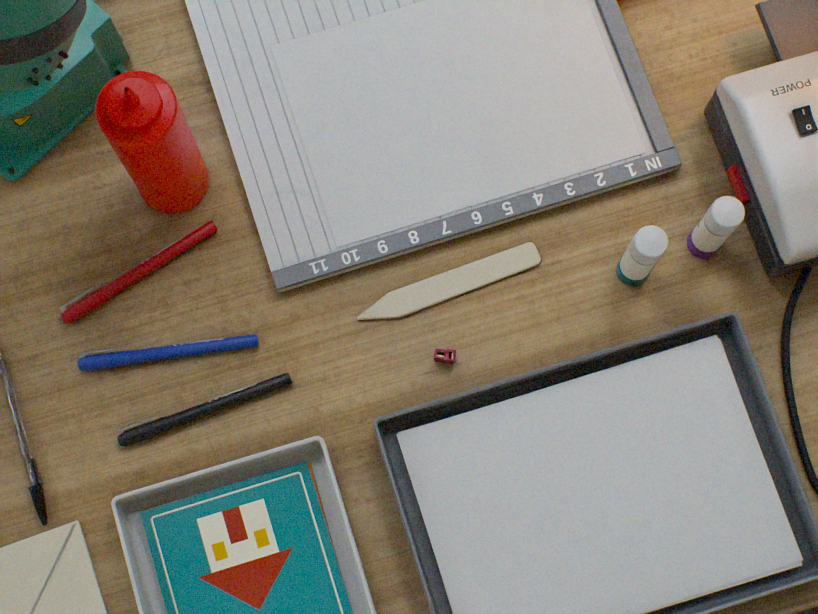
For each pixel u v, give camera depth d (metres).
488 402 1.018
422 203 1.046
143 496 0.997
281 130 1.061
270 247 1.038
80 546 0.989
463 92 1.068
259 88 1.070
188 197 1.029
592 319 1.036
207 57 1.075
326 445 1.012
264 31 1.081
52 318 1.034
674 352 1.017
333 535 0.994
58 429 1.014
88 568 0.985
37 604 0.979
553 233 1.052
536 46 1.078
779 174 0.970
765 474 0.995
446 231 1.037
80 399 1.020
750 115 0.983
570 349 1.031
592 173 1.048
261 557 0.983
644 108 1.061
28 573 0.984
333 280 1.043
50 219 1.053
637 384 1.011
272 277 1.043
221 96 1.067
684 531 0.985
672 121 1.075
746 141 0.992
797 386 1.025
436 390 1.023
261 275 1.043
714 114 1.042
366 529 0.998
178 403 1.019
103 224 1.052
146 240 1.049
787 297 1.041
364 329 1.034
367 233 1.040
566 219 1.055
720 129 1.039
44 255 1.046
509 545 0.982
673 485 0.993
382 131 1.060
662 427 1.003
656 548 0.982
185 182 0.999
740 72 1.085
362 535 0.997
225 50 1.076
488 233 1.052
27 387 1.022
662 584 0.976
